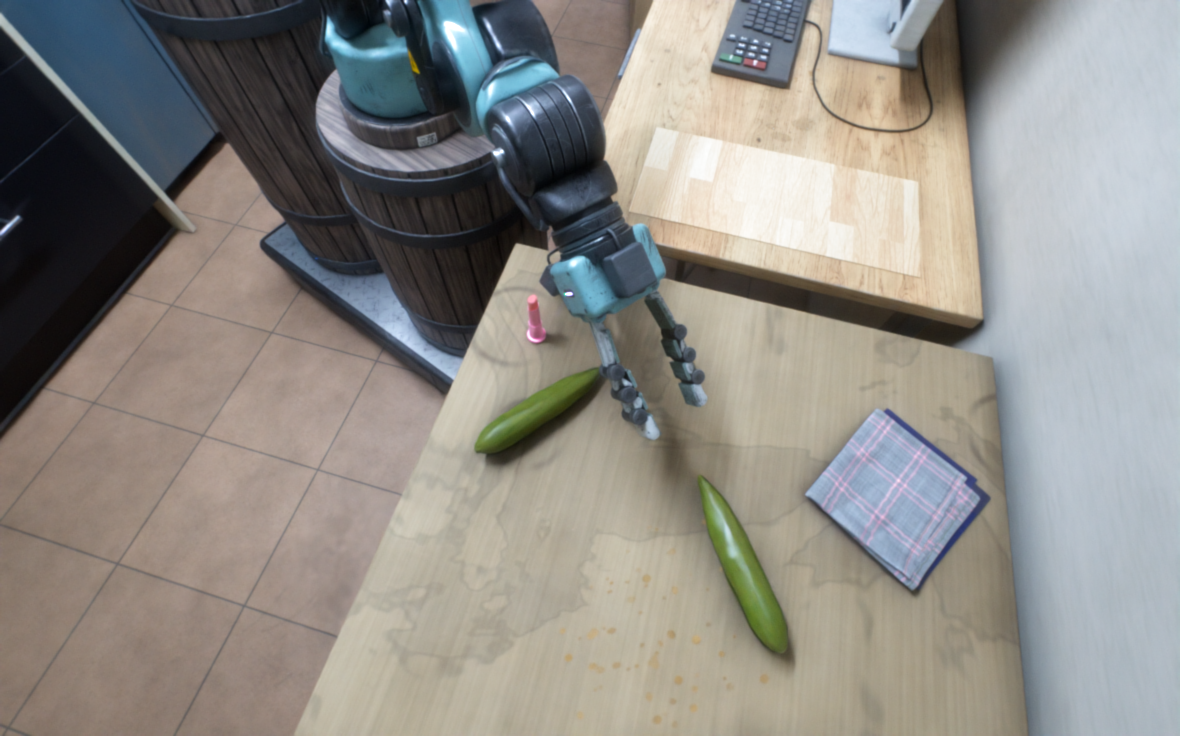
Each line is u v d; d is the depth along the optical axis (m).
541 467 0.576
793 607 0.517
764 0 1.003
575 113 0.390
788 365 0.644
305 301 1.561
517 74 0.410
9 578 1.191
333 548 1.240
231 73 0.898
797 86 0.916
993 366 0.652
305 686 1.110
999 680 0.493
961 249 0.752
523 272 0.699
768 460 0.587
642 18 2.037
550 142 0.388
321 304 1.558
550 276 0.503
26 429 1.354
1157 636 0.400
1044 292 0.614
